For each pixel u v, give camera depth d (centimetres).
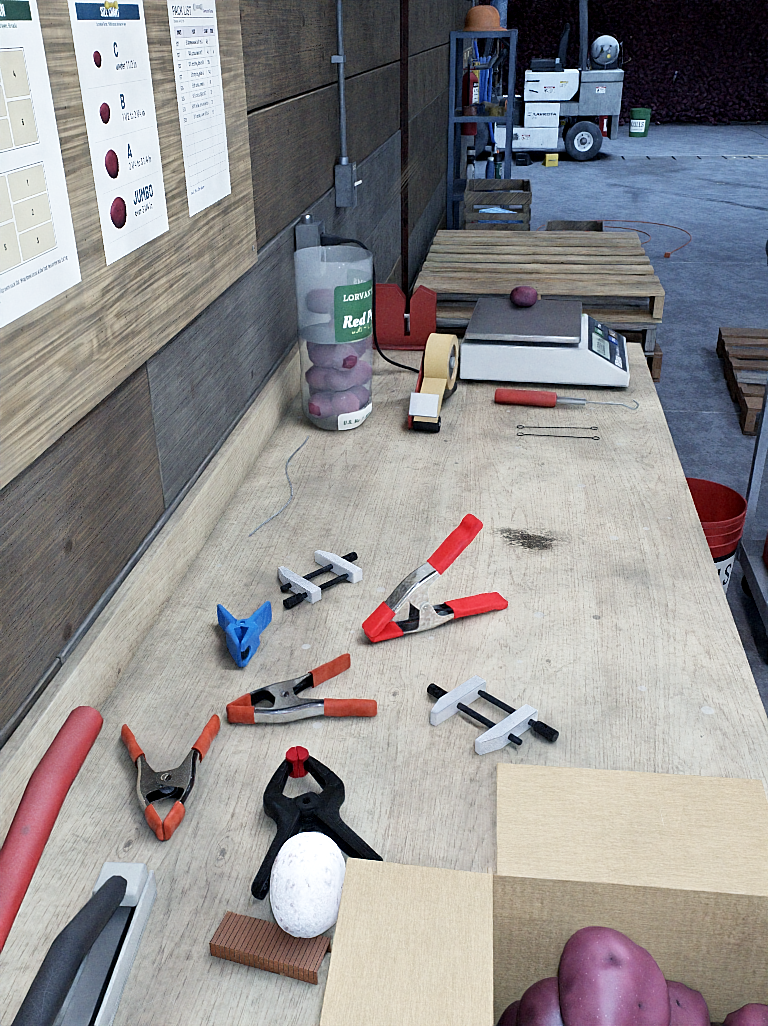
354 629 130.9
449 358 195.6
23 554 100.5
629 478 172.7
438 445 187.2
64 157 101.5
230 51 156.1
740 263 702.6
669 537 153.0
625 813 74.2
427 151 498.7
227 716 113.8
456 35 594.7
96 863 95.3
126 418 125.4
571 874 70.1
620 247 463.9
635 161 1192.0
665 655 124.9
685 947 71.5
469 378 217.0
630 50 1692.9
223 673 122.5
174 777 102.7
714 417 436.0
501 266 432.4
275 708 112.7
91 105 107.0
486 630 130.3
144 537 133.7
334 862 85.3
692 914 70.0
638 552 148.9
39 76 95.5
